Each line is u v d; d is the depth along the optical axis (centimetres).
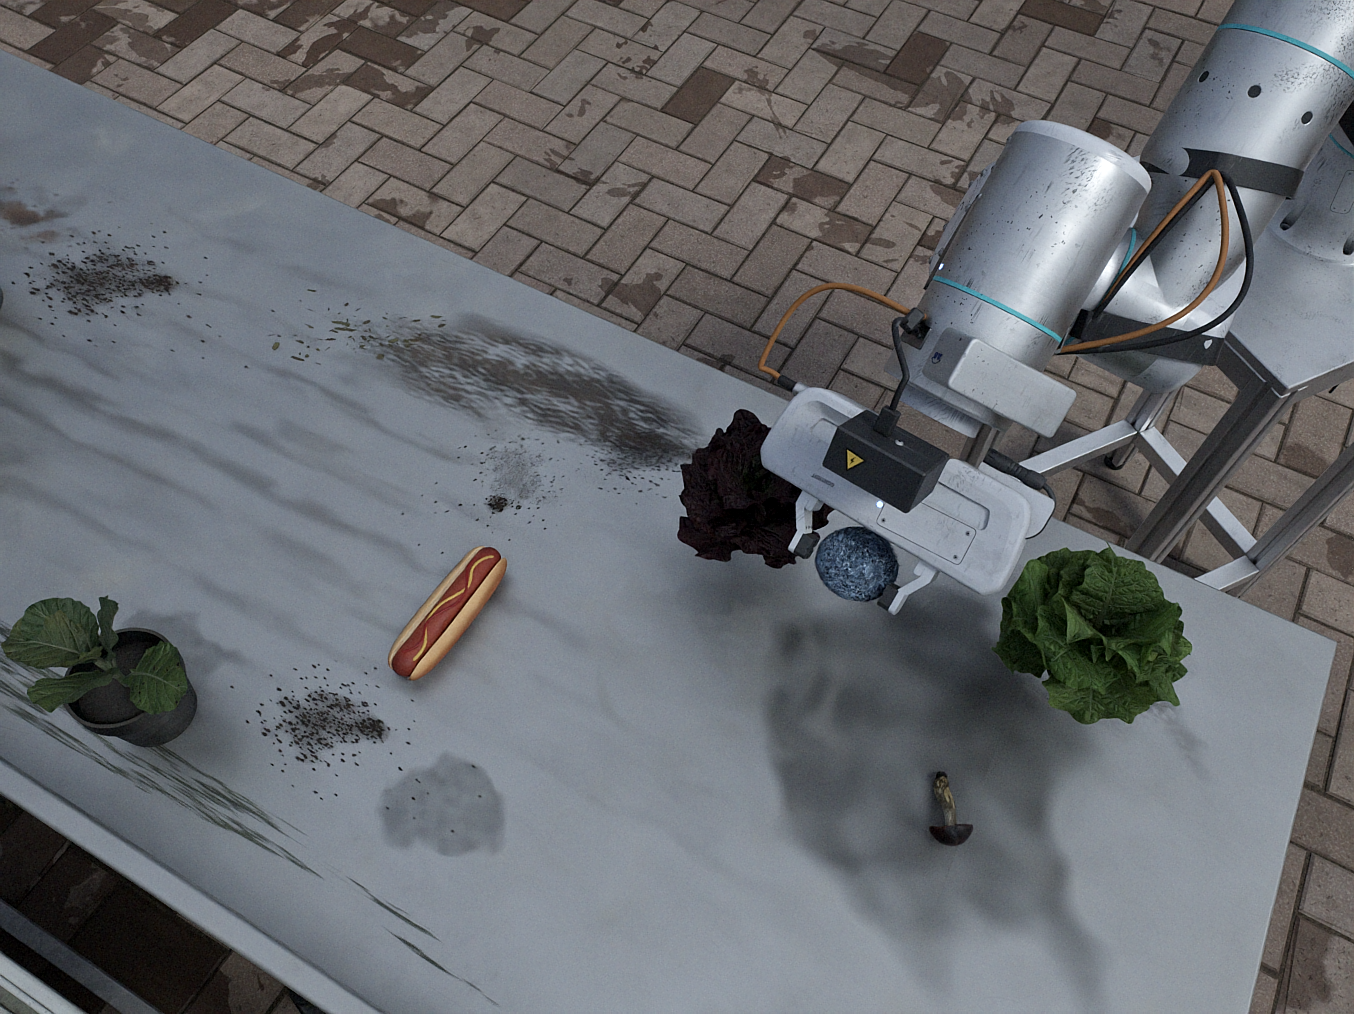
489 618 100.3
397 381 115.5
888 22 295.6
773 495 91.2
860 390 224.9
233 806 90.4
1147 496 211.7
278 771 92.1
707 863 88.5
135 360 116.4
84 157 133.7
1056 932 86.2
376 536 104.9
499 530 105.6
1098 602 86.3
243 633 99.0
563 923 85.8
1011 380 68.3
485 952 84.5
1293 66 70.8
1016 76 283.5
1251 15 72.3
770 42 289.8
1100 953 85.4
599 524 106.2
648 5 297.8
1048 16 297.8
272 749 93.1
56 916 165.7
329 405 113.6
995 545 72.0
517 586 102.2
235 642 98.5
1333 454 218.0
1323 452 218.2
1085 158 66.5
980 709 96.3
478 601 98.0
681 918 86.1
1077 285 69.1
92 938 164.1
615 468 109.9
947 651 99.4
